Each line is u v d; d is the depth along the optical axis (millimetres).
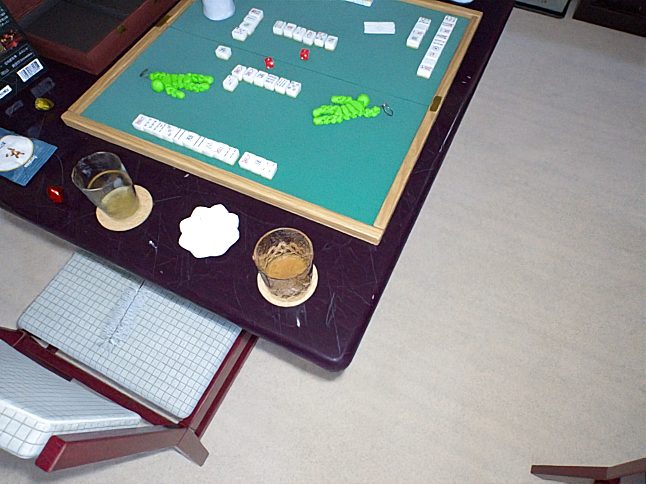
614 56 1784
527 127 1592
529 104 1650
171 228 704
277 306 636
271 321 625
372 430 1088
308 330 618
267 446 1071
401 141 778
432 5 966
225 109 821
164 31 938
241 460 1056
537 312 1240
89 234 699
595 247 1344
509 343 1196
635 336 1204
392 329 1217
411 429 1089
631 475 716
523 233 1369
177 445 826
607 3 1832
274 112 816
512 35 1853
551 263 1317
